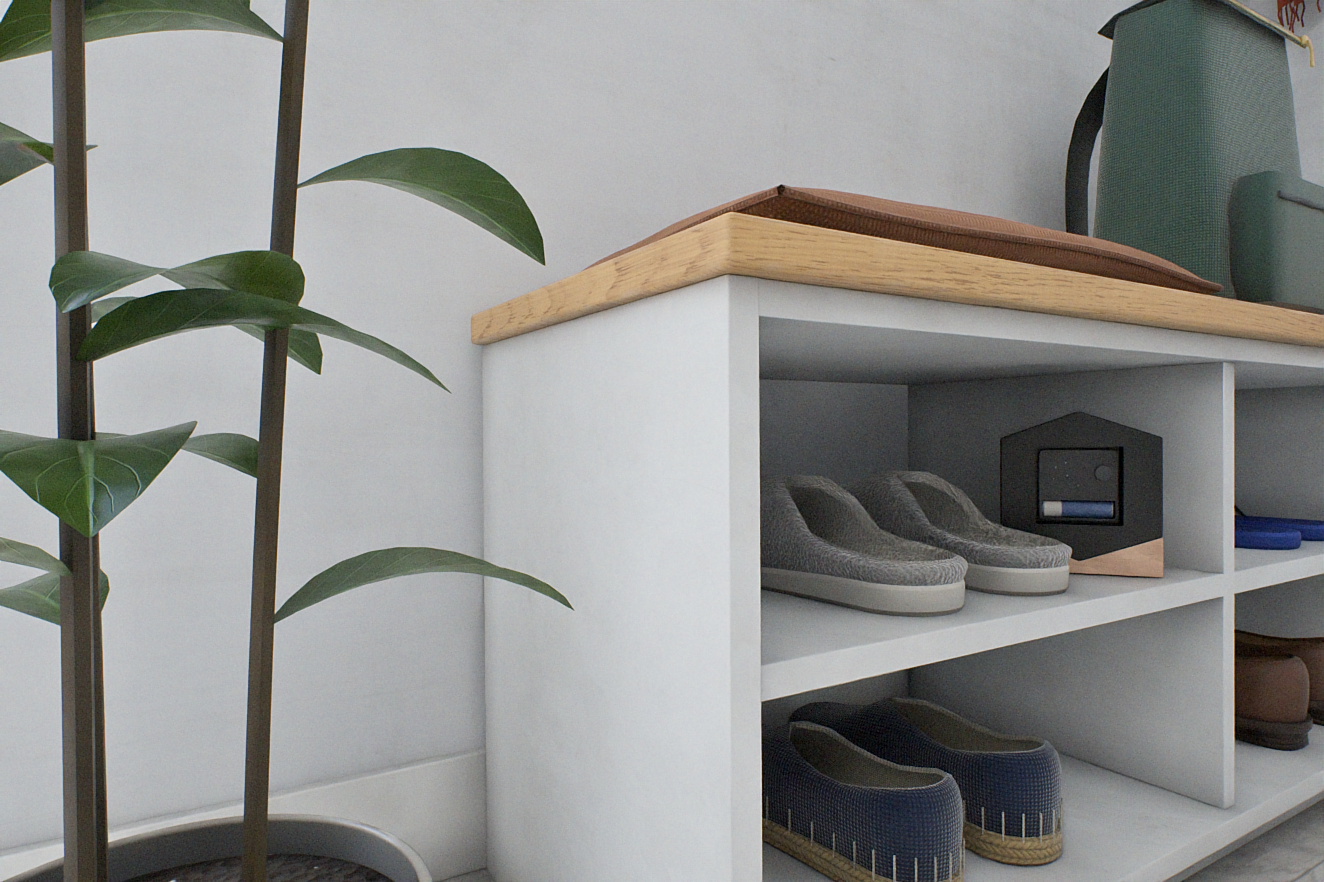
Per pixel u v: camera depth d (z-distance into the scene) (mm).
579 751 503
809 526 661
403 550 362
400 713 628
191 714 554
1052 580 557
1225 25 852
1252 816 643
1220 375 639
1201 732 654
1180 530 666
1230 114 843
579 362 497
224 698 564
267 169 577
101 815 294
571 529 509
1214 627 645
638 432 436
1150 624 687
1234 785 685
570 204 702
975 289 435
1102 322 528
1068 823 621
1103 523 650
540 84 687
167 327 258
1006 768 562
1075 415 639
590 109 712
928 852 501
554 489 530
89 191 522
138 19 313
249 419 571
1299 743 763
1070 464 648
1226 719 642
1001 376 783
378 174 331
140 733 538
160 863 364
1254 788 679
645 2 741
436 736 643
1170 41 850
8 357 501
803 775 566
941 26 956
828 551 533
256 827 300
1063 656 753
